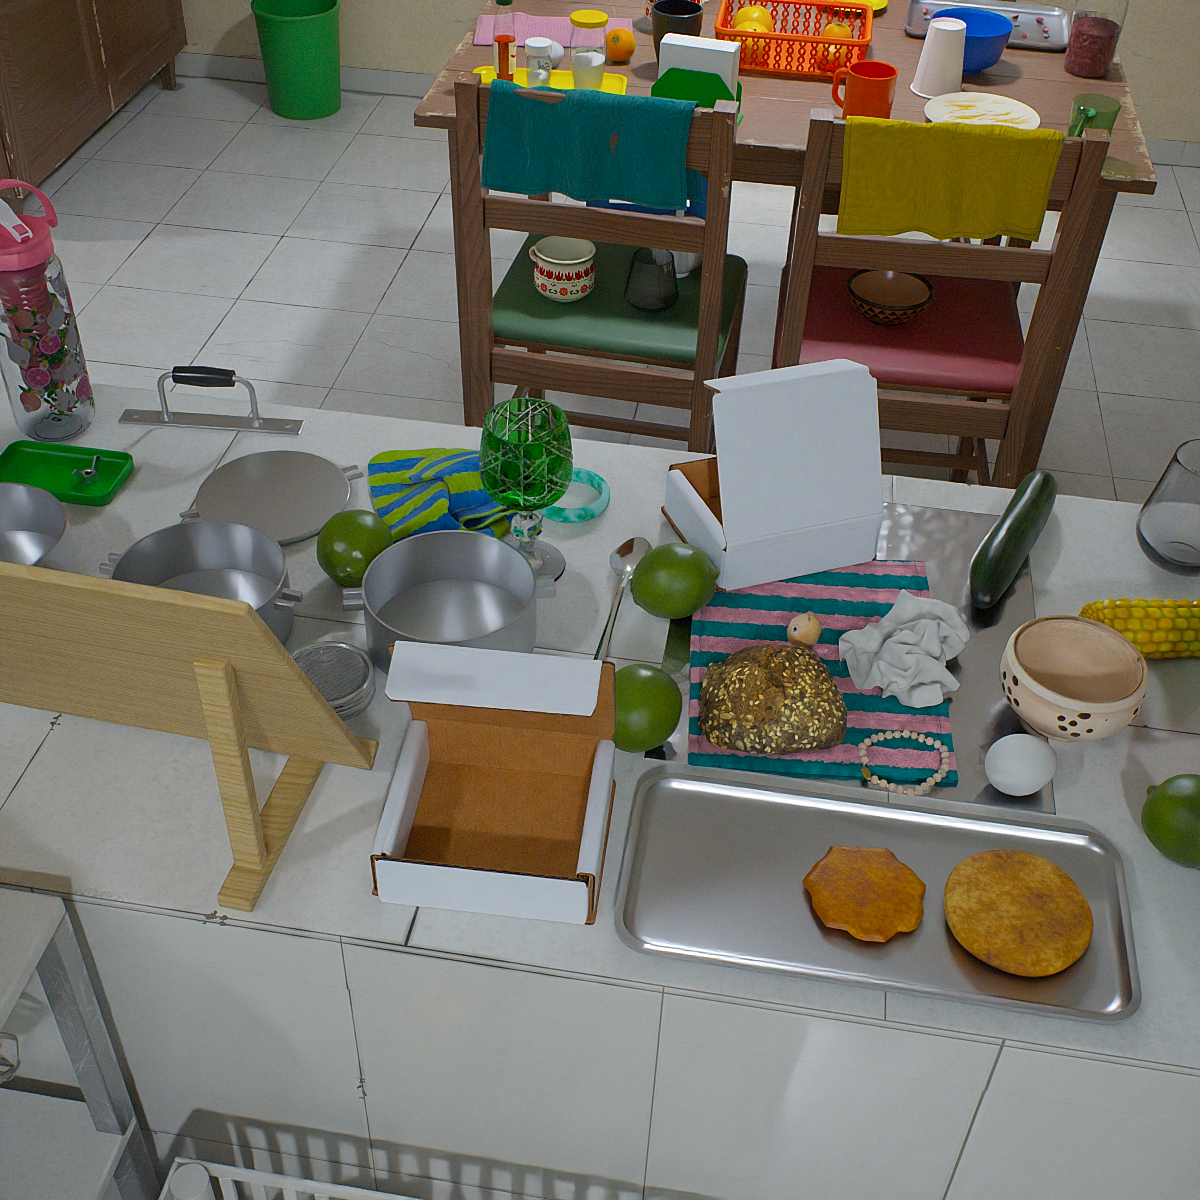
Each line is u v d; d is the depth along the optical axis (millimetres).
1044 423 2643
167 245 3622
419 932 956
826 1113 996
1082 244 2411
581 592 1223
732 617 1197
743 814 1036
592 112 2102
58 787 1043
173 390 3121
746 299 3491
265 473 1324
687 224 2213
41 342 1292
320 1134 1130
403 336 3317
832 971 936
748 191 3946
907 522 1309
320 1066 1065
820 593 1224
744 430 1167
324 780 1055
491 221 2281
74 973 975
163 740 1081
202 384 1362
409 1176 1150
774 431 1176
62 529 1224
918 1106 972
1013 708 1093
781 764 1073
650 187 2155
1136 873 1009
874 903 970
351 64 4366
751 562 1206
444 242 3673
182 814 1027
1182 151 4122
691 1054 977
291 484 1312
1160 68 3996
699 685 1134
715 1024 947
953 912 960
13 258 1241
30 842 1004
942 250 2181
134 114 4232
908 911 966
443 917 965
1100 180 2292
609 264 2627
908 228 2143
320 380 3167
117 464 1338
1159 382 3252
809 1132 1014
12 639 915
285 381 3160
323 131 4175
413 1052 1032
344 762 1046
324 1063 1061
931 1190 1037
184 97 4337
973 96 2480
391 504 1297
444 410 3090
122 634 852
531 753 1050
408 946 947
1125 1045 905
